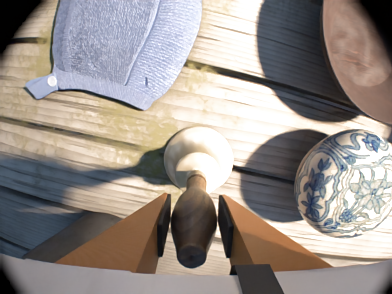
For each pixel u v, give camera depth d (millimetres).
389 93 196
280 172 238
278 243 61
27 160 235
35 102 215
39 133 226
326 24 177
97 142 231
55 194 248
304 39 197
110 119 221
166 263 276
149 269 62
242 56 203
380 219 175
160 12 168
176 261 275
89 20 168
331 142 175
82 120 222
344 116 219
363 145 160
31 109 217
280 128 223
